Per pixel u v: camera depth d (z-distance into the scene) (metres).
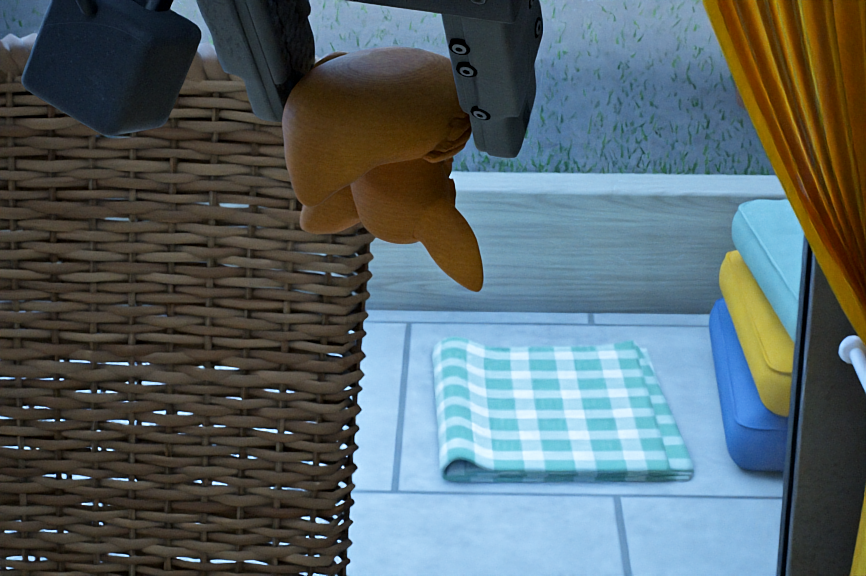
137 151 1.155
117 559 1.196
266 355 1.167
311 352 1.201
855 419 1.922
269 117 0.535
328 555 1.189
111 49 0.372
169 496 1.184
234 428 1.179
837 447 1.934
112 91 0.373
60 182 1.154
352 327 1.174
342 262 1.157
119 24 0.371
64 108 0.378
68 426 1.180
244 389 1.172
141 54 0.371
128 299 1.169
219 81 1.142
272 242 1.157
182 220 1.157
